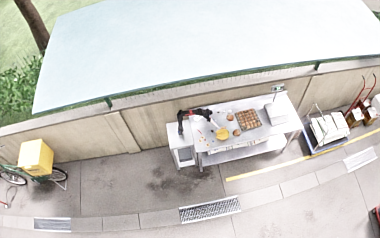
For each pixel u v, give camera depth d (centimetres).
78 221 308.6
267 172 342.0
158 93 293.9
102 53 144.2
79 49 148.4
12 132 274.8
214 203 340.8
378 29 154.1
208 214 335.3
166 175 352.9
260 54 137.1
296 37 144.4
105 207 324.0
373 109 349.8
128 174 357.0
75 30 159.9
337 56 136.1
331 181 317.1
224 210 337.0
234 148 343.7
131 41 147.5
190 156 342.5
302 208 299.5
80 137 320.2
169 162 365.9
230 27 149.5
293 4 163.8
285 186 324.7
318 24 152.0
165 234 297.1
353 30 150.6
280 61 134.2
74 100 127.7
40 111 125.7
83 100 127.4
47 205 322.9
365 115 361.7
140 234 297.9
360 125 371.1
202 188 336.5
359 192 295.1
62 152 345.8
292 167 341.8
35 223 300.8
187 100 298.3
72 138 318.4
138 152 379.9
